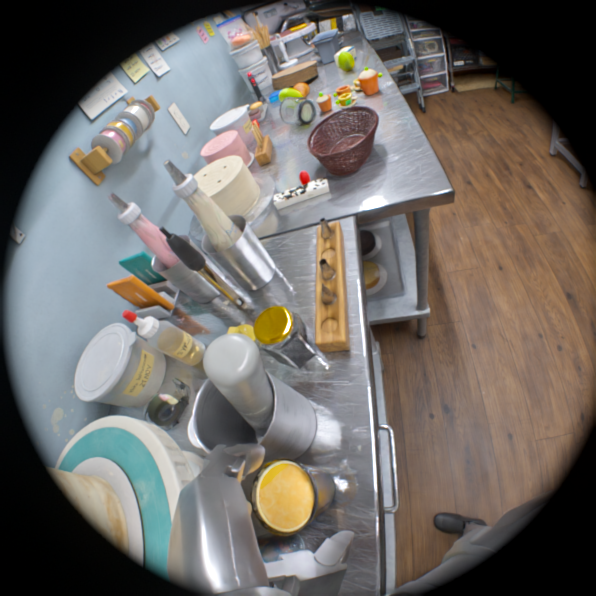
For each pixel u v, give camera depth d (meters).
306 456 0.389
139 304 0.653
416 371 1.271
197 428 0.309
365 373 0.423
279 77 1.224
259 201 0.766
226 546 0.112
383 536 0.311
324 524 0.333
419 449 1.099
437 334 1.325
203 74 1.189
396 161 0.669
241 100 1.581
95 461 0.311
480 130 2.010
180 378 0.548
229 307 0.604
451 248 1.546
